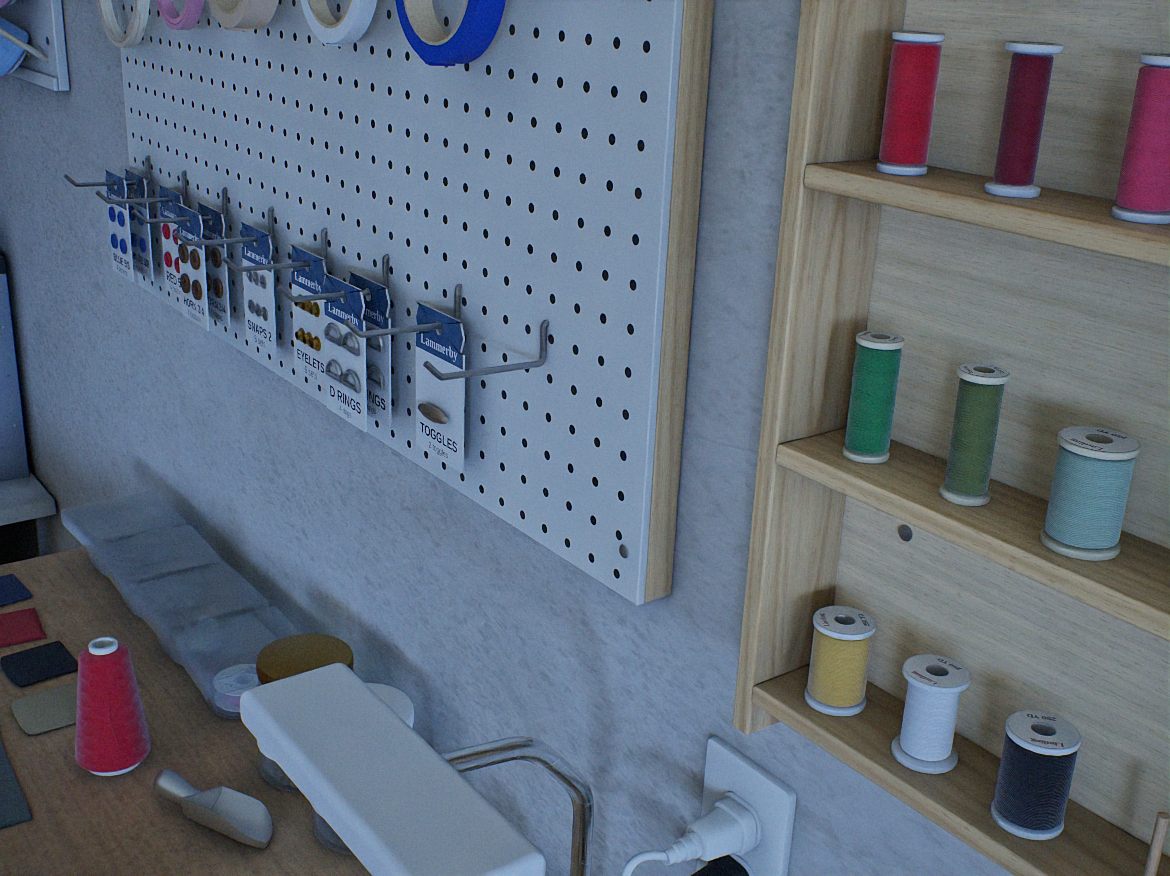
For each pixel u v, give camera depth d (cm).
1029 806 53.2
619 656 84.1
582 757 90.0
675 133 67.7
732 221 68.5
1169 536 50.5
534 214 78.3
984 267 55.3
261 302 110.6
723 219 69.0
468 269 85.6
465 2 73.8
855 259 59.1
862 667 61.3
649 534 75.6
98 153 154.8
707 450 73.4
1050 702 56.4
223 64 112.6
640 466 74.1
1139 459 51.0
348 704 70.2
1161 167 44.5
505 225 81.1
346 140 96.4
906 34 51.7
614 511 76.9
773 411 59.5
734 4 65.6
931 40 51.6
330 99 97.4
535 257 79.0
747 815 74.5
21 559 232.5
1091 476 48.2
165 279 129.6
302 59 100.0
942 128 55.8
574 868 76.4
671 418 73.7
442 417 87.2
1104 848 53.3
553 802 94.3
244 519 136.2
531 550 90.7
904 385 60.0
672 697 80.2
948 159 55.8
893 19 55.9
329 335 96.1
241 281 117.9
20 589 139.4
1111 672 53.7
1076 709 55.4
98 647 108.8
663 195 68.4
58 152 168.5
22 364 205.6
